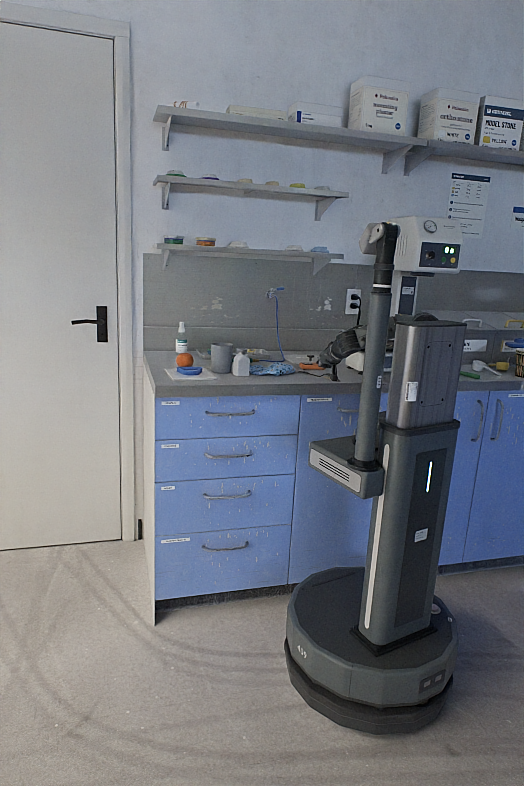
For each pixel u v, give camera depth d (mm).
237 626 1956
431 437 1405
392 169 2389
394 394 1383
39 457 2290
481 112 2258
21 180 2011
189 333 2302
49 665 1727
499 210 2585
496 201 2569
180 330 2195
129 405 2322
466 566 2370
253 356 2195
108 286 2190
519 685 1749
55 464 2316
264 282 2356
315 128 2010
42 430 2265
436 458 1433
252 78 2137
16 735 1475
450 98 2185
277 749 1475
